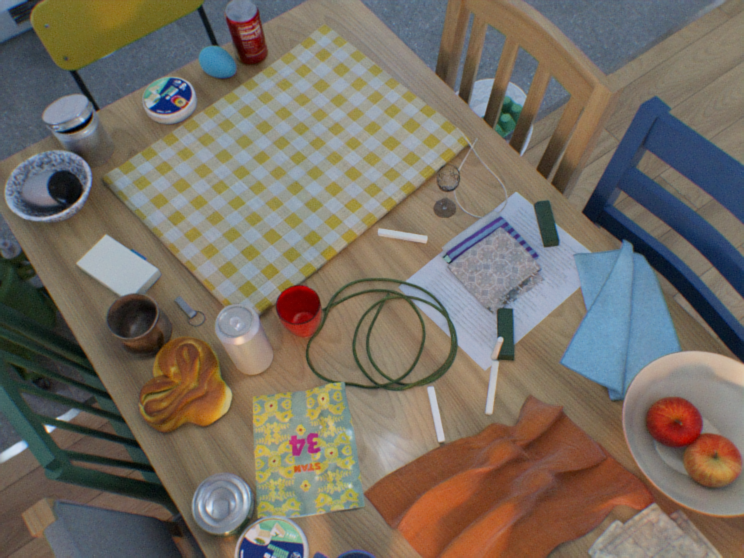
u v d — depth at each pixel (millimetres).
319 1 1538
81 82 1619
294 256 1237
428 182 1319
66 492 1817
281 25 1509
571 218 1275
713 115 2308
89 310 1216
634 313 1186
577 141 1307
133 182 1315
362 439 1102
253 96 1407
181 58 2483
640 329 1173
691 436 1009
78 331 1199
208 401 1095
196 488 1076
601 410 1114
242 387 1146
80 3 1512
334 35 1463
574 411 1114
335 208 1283
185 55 2489
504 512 1009
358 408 1125
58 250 1272
